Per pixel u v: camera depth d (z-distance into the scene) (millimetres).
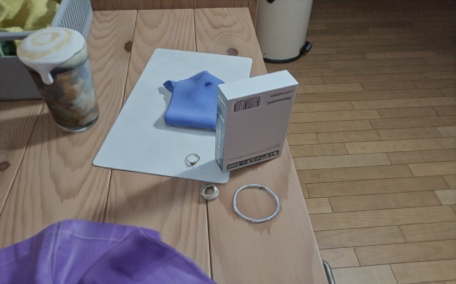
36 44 478
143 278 406
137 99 629
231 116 446
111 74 682
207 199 487
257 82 450
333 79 2082
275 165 534
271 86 445
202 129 581
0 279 407
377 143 1732
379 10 2691
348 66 2176
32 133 574
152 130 577
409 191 1537
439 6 2756
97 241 441
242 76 682
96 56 723
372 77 2103
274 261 430
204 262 427
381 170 1615
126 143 556
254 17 921
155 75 679
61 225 438
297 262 430
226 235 453
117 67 698
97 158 534
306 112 1877
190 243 444
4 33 526
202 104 606
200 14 853
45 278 375
